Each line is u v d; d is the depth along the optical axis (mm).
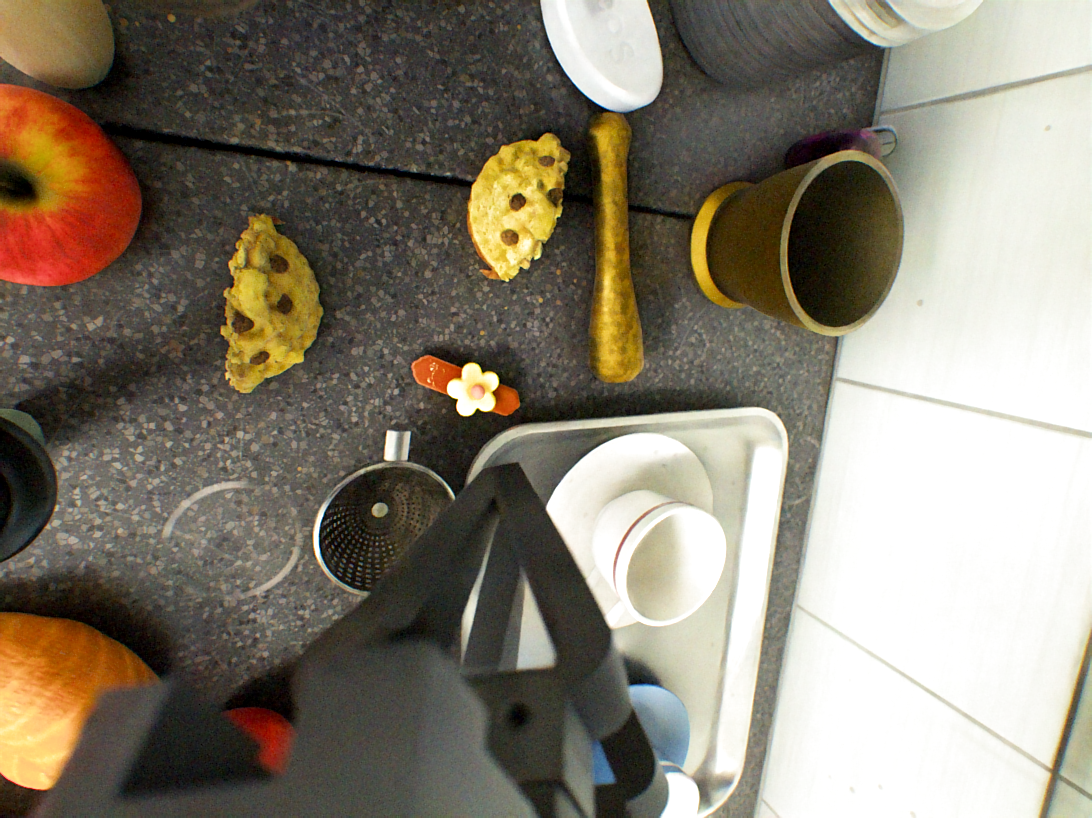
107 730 52
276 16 274
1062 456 351
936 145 413
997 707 385
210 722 58
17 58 209
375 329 323
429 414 346
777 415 471
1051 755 359
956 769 408
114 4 249
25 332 258
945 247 409
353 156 300
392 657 51
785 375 465
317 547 303
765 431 448
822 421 496
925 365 423
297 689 98
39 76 221
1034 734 367
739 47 341
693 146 386
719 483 457
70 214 213
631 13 322
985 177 386
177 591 306
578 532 397
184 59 262
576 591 102
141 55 256
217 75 269
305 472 322
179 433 292
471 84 317
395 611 109
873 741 464
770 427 444
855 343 473
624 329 354
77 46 211
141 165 263
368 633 105
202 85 267
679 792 427
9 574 274
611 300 353
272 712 324
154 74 259
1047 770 361
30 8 191
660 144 375
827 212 383
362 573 328
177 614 309
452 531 133
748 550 477
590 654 91
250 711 317
